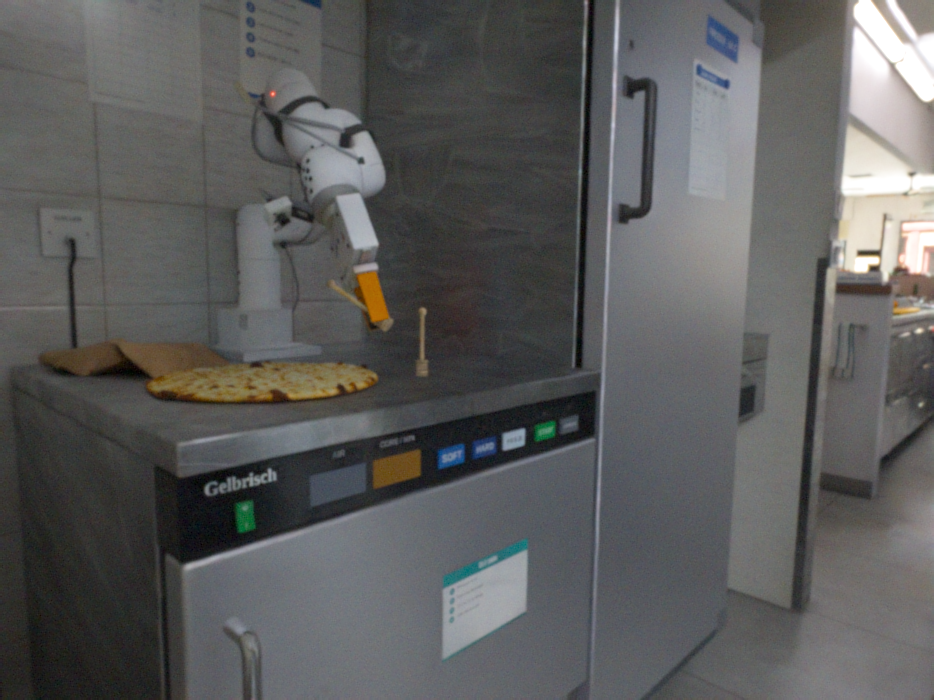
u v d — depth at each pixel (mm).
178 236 1285
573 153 1157
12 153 1076
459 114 1346
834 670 1748
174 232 1279
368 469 780
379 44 1509
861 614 2047
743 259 1574
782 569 2083
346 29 1525
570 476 1099
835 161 1892
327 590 746
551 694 1118
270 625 695
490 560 960
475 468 924
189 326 1317
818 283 1946
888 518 2894
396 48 1469
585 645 1187
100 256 1186
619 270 1155
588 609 1184
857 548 2559
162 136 1246
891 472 3606
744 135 1510
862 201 11559
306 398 817
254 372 998
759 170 2043
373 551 792
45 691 1074
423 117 1423
